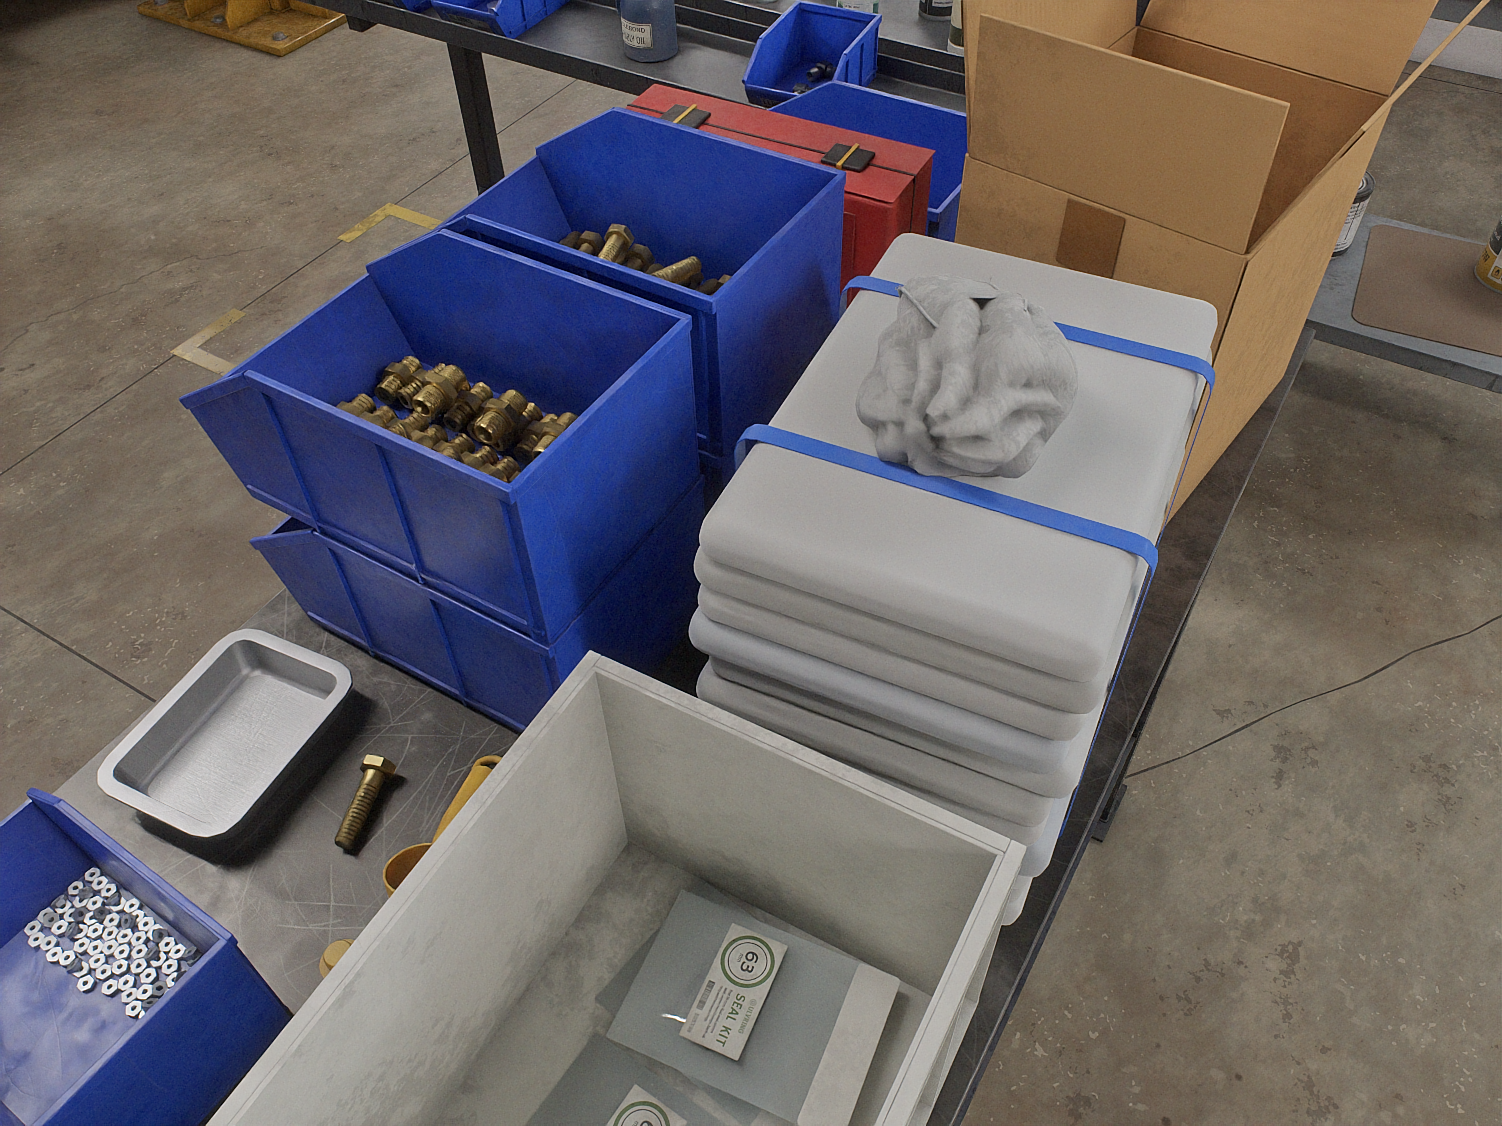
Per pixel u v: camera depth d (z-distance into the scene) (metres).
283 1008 0.783
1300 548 2.342
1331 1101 1.646
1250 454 1.146
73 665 2.204
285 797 0.909
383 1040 0.638
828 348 0.770
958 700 0.668
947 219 1.198
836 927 0.785
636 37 1.746
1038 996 1.752
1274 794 1.972
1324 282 2.431
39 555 2.395
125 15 4.129
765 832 0.742
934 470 0.683
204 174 3.392
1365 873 1.874
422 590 0.854
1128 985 1.761
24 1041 0.783
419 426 0.938
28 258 3.119
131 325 2.912
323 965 0.803
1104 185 0.884
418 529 0.802
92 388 2.750
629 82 1.701
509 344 0.935
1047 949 1.800
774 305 0.913
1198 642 2.190
